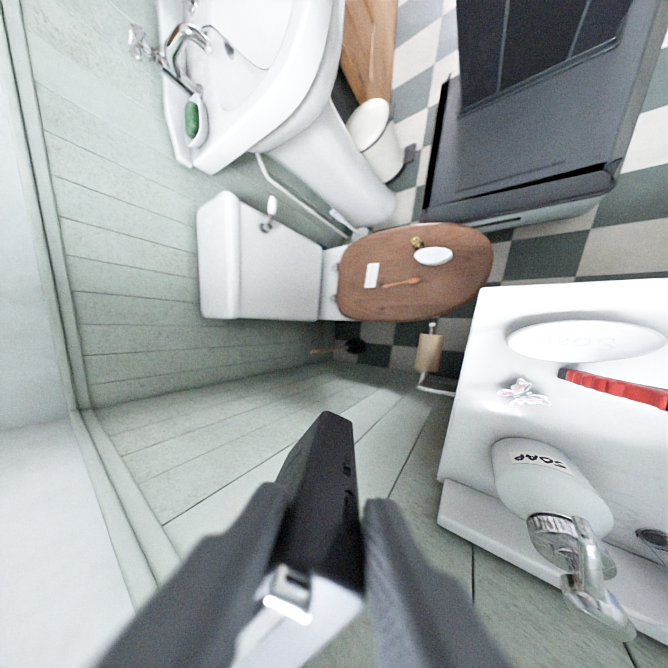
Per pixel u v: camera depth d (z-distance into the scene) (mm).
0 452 348
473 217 705
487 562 207
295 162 701
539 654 149
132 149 475
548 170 543
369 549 65
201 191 598
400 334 1084
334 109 607
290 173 831
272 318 679
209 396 614
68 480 297
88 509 254
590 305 199
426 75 882
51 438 393
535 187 573
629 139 503
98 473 285
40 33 362
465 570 199
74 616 164
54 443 379
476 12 426
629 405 193
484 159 612
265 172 695
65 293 432
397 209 1015
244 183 692
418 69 895
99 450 343
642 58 448
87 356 477
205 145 500
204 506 255
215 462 333
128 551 193
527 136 557
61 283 425
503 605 175
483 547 212
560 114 520
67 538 221
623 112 469
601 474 209
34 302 415
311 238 996
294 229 904
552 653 150
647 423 188
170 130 506
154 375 589
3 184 367
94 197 443
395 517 65
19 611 166
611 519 156
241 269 548
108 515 227
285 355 1001
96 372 494
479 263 511
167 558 194
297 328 1035
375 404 613
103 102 429
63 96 391
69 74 392
